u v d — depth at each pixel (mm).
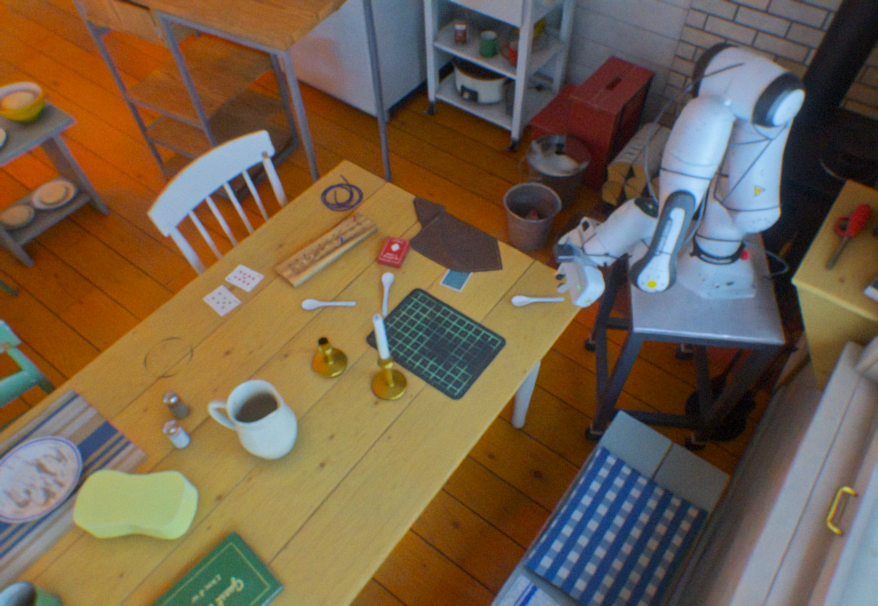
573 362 2431
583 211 2902
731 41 2560
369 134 3239
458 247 1770
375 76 2559
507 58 2850
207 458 1413
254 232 1814
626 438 1763
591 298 1490
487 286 1690
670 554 1540
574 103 2705
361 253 1763
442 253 1752
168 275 2707
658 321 1651
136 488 1299
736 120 1319
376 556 1286
